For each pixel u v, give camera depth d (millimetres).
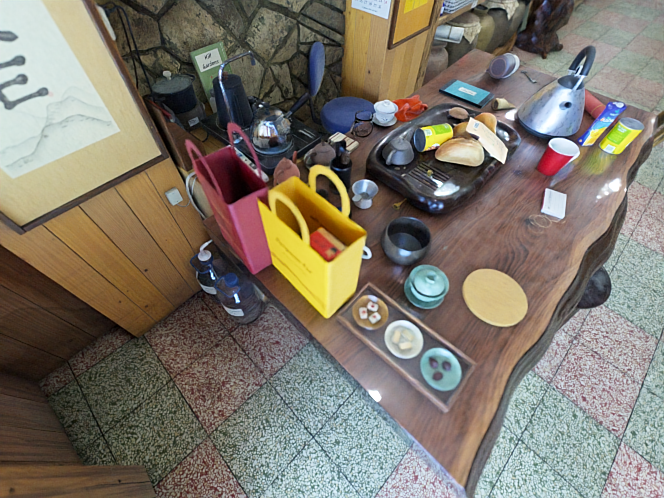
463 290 784
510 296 774
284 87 1673
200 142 1068
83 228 981
